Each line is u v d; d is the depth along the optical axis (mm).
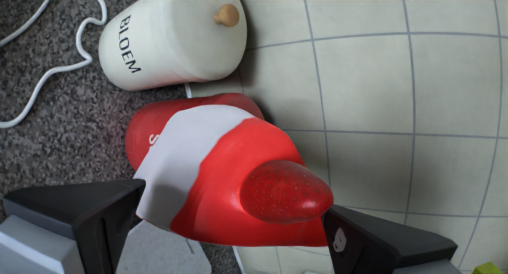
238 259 492
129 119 303
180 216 97
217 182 98
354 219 85
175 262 341
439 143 219
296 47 269
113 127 284
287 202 76
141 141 273
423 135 227
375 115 250
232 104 245
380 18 209
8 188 169
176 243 345
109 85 276
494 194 192
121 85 277
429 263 54
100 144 270
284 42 274
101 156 271
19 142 183
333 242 90
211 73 222
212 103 234
